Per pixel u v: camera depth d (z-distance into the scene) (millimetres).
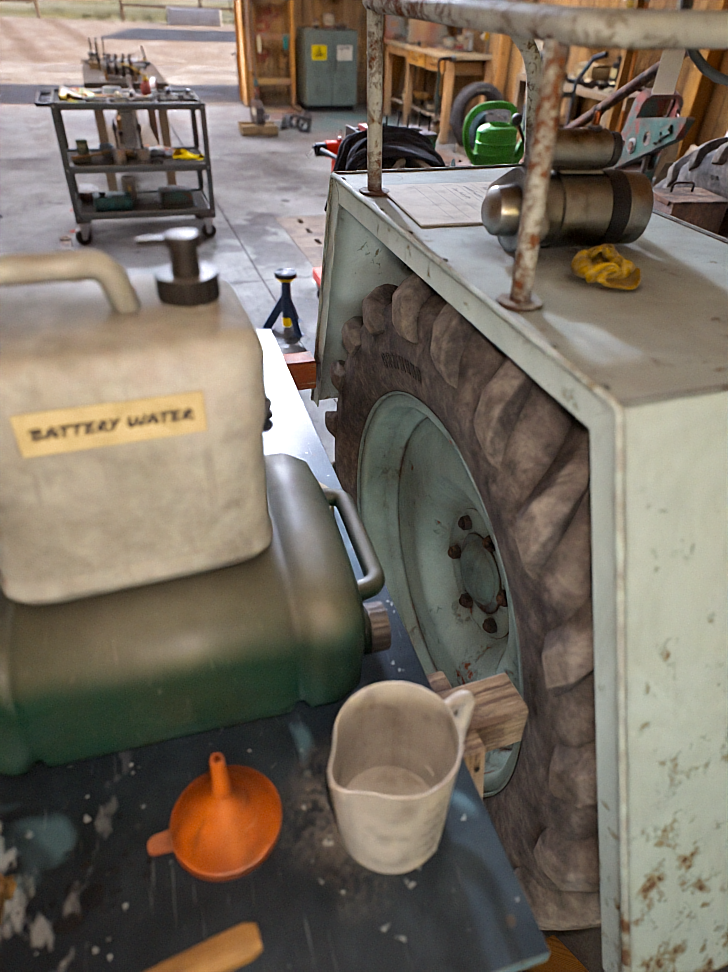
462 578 1356
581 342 701
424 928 617
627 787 688
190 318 594
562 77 638
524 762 949
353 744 685
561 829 872
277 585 705
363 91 9869
